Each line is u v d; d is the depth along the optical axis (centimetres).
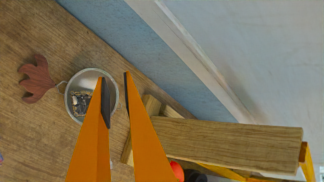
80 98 34.4
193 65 37.4
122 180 42.4
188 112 57.2
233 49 31.7
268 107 43.7
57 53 33.3
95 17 34.5
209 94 46.6
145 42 36.8
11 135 28.2
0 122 27.1
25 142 29.6
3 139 27.3
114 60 41.1
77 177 10.6
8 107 28.0
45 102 32.0
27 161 29.7
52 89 32.8
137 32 35.0
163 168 10.4
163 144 40.7
